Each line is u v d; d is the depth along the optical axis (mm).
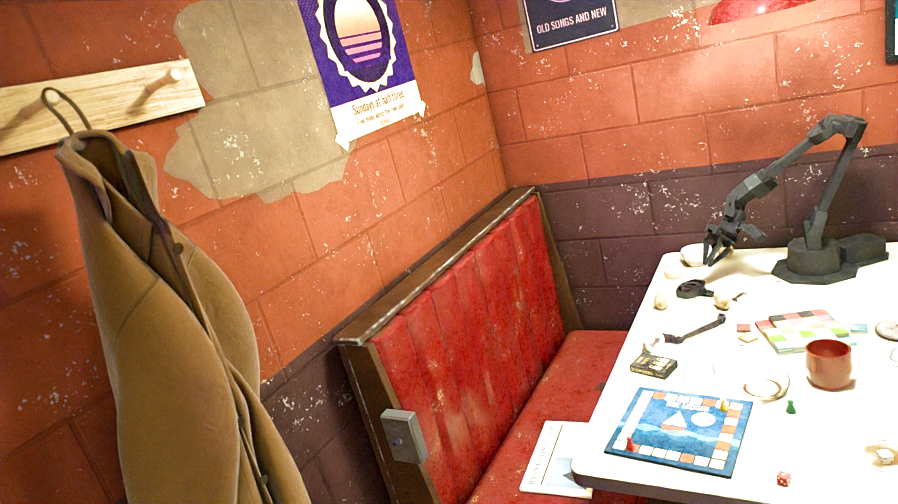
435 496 1470
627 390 1430
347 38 1551
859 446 1105
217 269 1034
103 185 819
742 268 1876
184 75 1117
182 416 898
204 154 1165
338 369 1461
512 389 1977
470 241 1828
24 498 878
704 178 1989
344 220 1507
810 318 1498
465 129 2070
